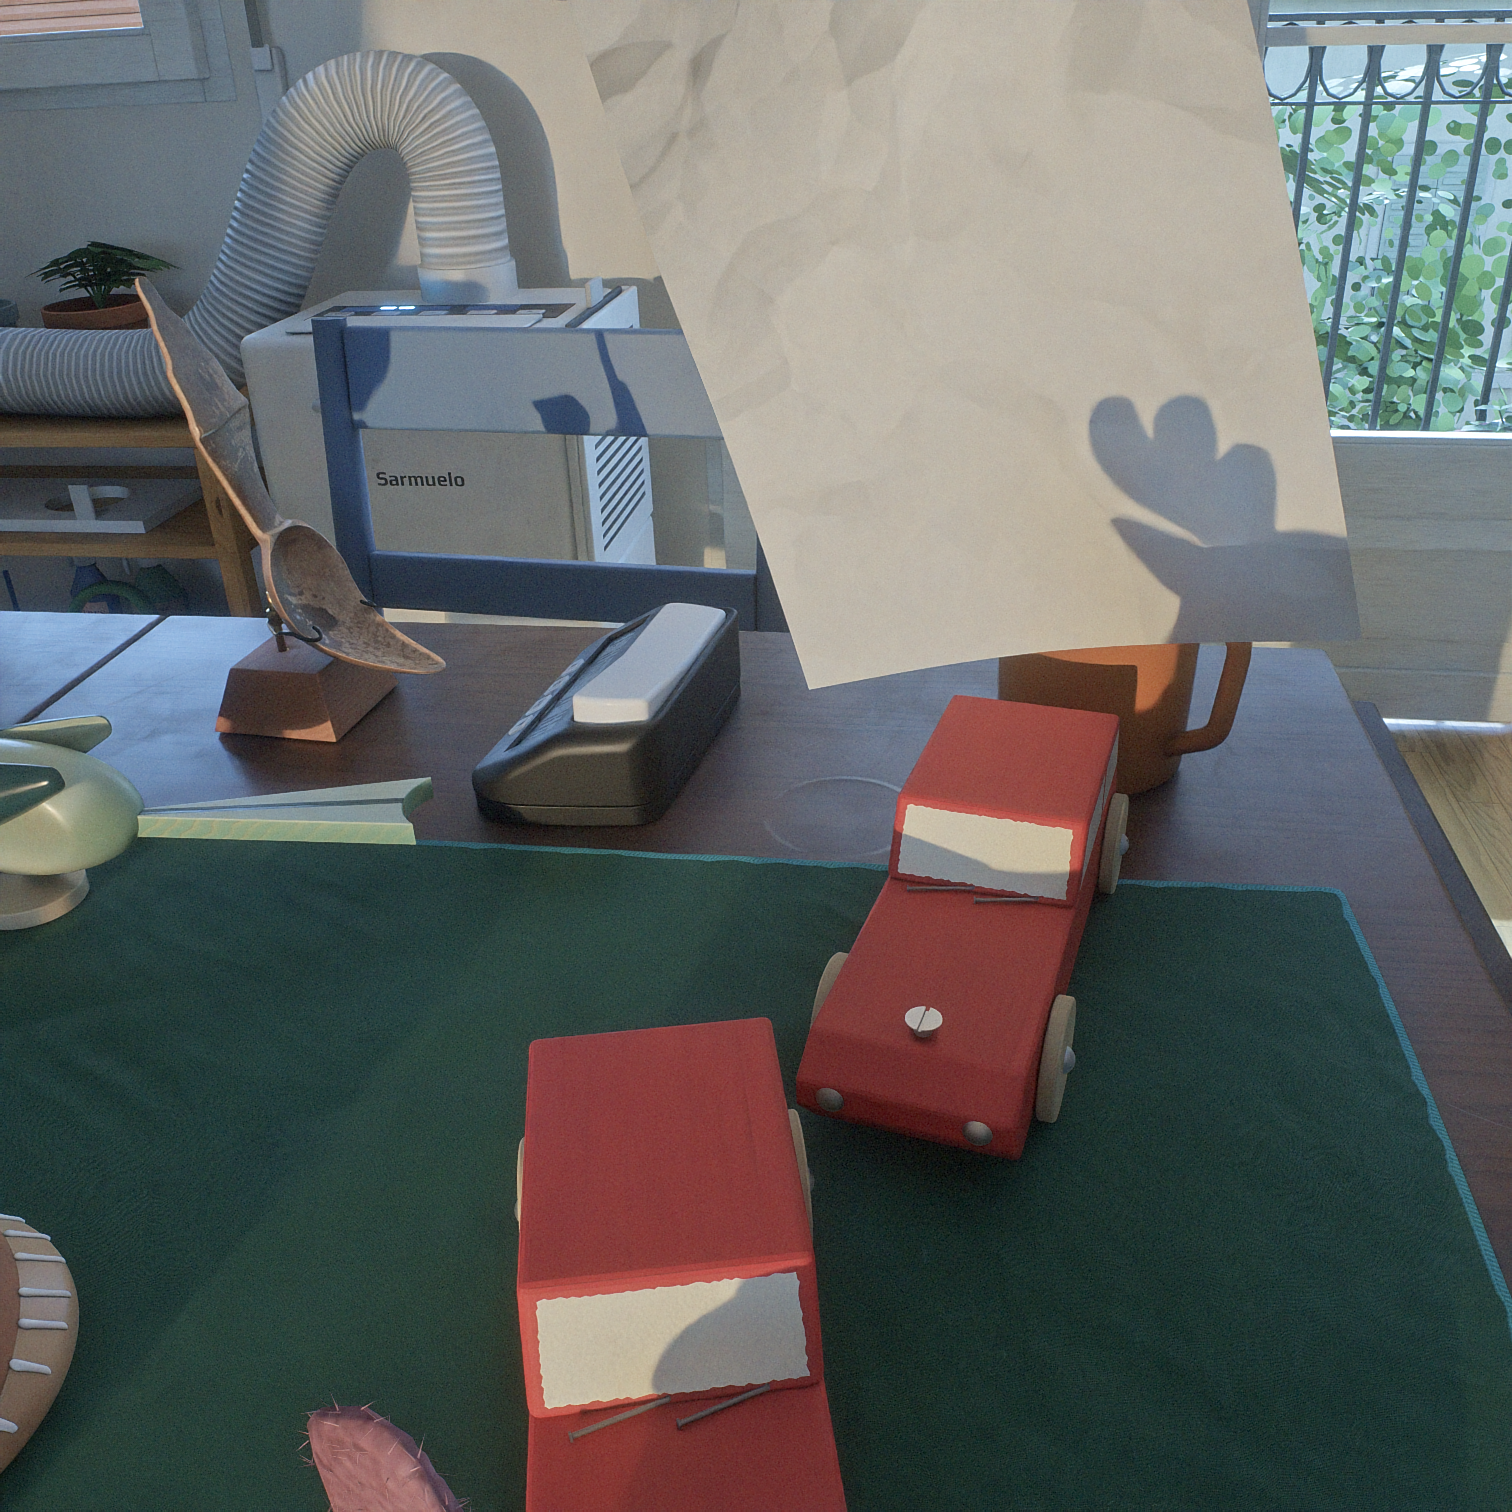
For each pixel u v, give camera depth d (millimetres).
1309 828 529
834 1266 350
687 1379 271
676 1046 330
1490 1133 383
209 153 2044
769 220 448
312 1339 334
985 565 502
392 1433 96
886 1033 369
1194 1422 307
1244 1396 313
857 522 509
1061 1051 373
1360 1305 333
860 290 466
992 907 419
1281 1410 309
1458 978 445
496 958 470
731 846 531
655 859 523
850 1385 319
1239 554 450
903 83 427
